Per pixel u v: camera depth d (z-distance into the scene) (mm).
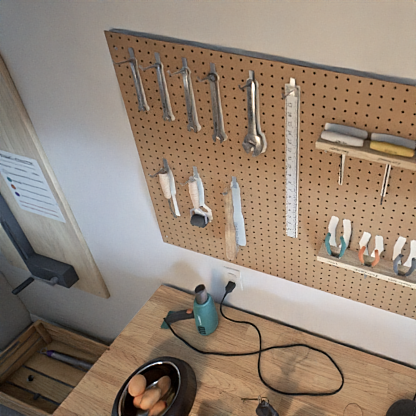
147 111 855
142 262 1282
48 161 1113
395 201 783
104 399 963
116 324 1646
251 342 1136
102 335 1769
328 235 814
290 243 958
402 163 667
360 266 862
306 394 1016
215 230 1023
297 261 990
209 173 906
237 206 941
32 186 1185
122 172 1043
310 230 909
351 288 984
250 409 975
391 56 643
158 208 1046
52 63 894
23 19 846
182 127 850
